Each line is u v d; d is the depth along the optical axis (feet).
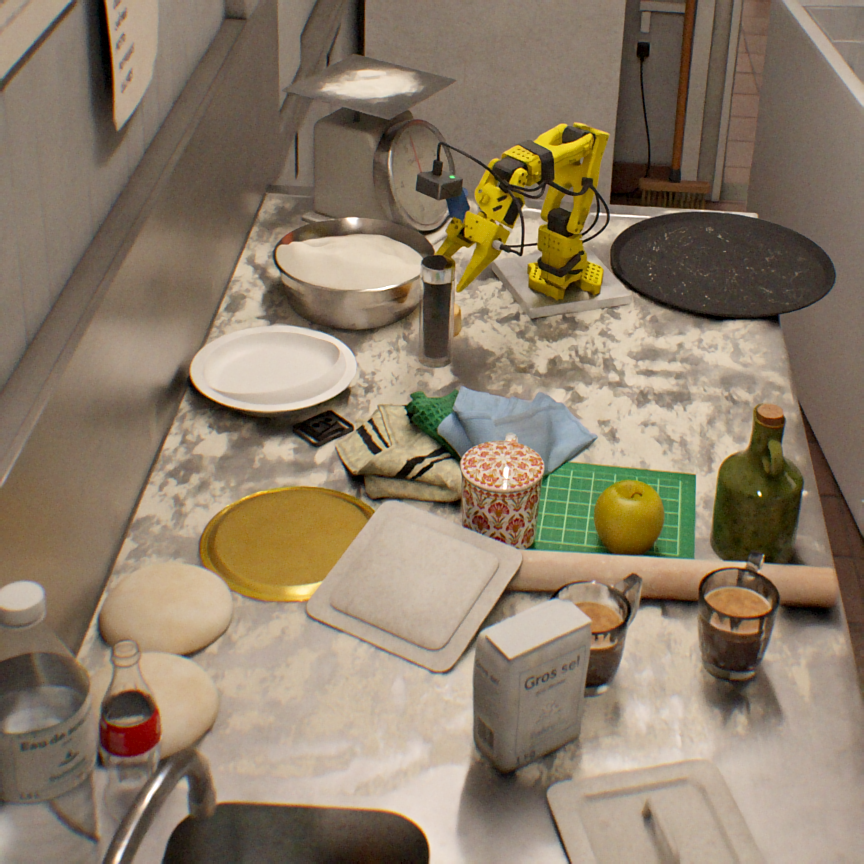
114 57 5.650
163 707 4.906
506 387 6.849
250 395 6.432
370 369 6.910
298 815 4.760
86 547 5.323
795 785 4.924
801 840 4.733
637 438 6.559
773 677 5.346
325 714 5.075
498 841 4.665
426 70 12.566
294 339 6.954
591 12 12.338
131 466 5.873
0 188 4.722
